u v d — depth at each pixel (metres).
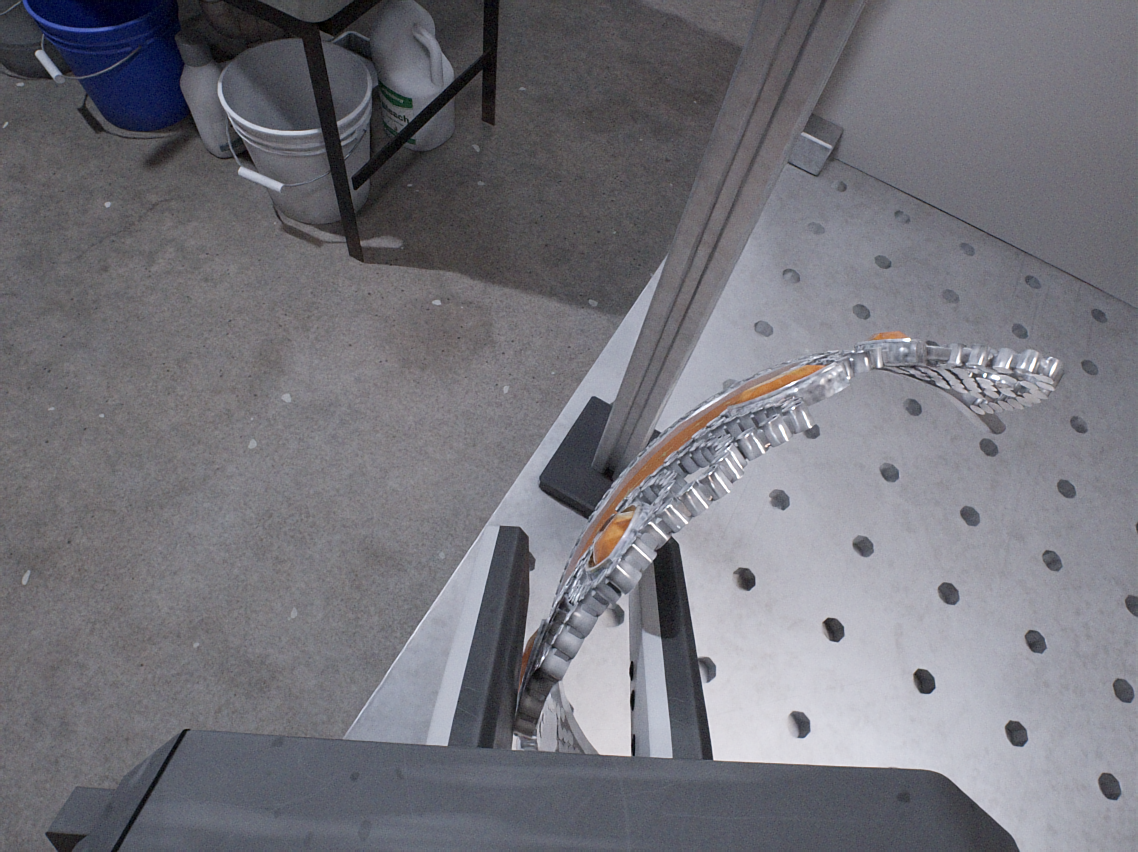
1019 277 0.492
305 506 1.159
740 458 0.119
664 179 1.626
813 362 0.170
